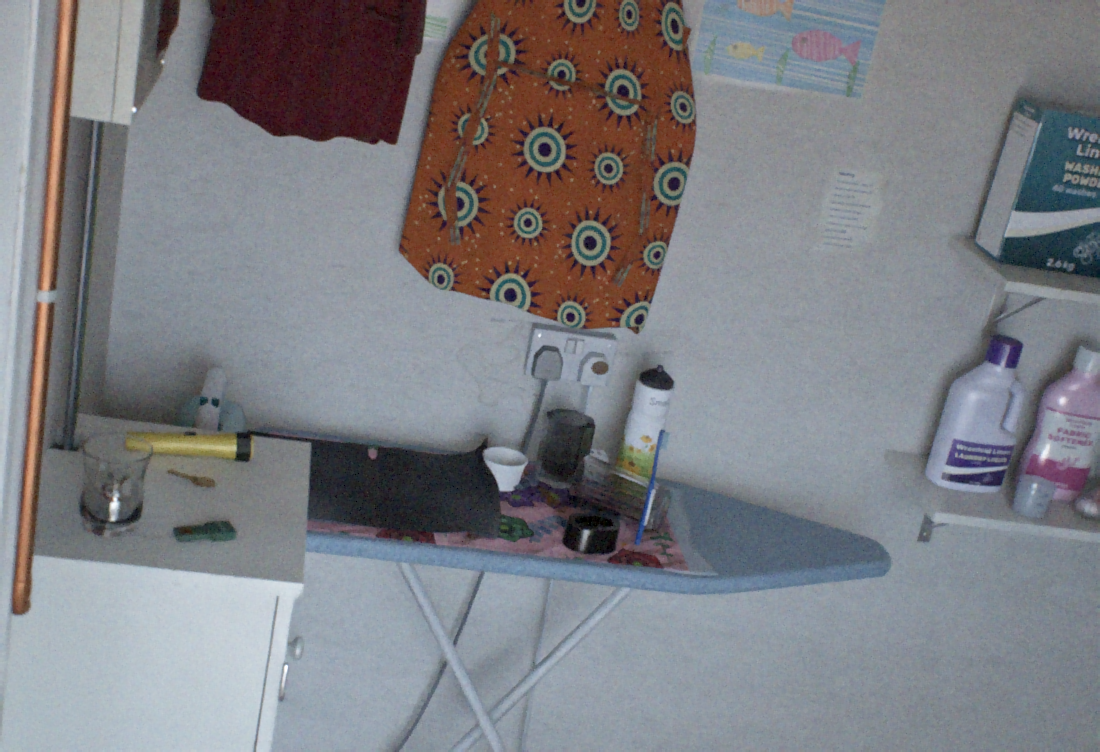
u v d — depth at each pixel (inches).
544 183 94.92
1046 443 103.68
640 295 98.60
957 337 105.41
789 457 107.31
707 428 105.69
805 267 102.11
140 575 68.18
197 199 95.46
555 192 95.02
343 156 95.56
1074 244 97.52
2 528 63.52
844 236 101.59
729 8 95.03
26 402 63.15
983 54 98.15
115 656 69.89
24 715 70.45
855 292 103.23
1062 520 101.84
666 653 112.12
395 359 101.00
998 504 102.29
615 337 101.56
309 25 88.28
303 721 110.51
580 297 97.83
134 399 99.85
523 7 90.63
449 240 95.28
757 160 98.93
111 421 81.34
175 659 70.33
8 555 65.10
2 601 65.73
